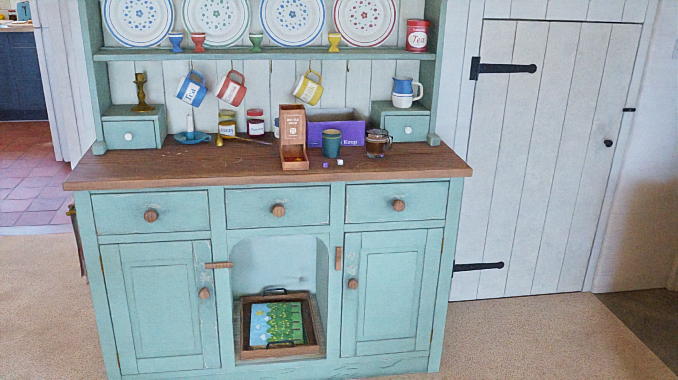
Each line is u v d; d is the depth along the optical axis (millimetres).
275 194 1767
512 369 2207
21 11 5039
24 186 3801
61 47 2767
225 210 1928
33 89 5119
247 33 1984
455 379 2148
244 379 2050
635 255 2684
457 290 2614
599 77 2294
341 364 2096
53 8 2689
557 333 2431
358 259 1913
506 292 2667
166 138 2036
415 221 1893
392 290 1994
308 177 1739
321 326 2260
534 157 2395
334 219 1838
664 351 2323
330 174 1748
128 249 1760
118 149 1908
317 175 1741
